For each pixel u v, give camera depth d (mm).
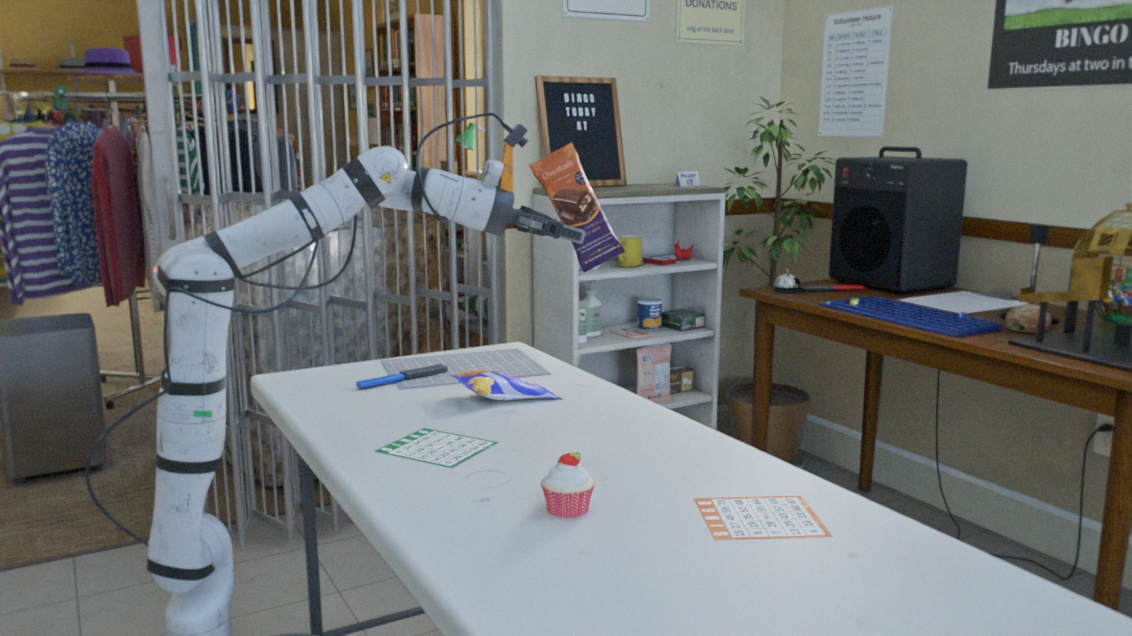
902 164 2589
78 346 3166
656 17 3111
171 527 1312
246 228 1319
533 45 2908
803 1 3287
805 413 3238
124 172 3749
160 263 1261
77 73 3795
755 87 3376
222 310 1261
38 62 8021
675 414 1565
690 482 1269
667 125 3216
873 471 3216
